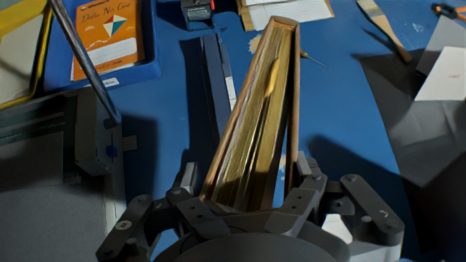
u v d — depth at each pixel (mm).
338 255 136
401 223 145
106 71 762
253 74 248
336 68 718
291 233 144
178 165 666
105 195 591
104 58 773
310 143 658
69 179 599
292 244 111
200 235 148
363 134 654
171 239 609
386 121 658
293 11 780
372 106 675
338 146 649
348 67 717
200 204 176
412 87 681
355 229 160
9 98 775
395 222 145
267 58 249
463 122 636
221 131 616
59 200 594
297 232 151
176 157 673
